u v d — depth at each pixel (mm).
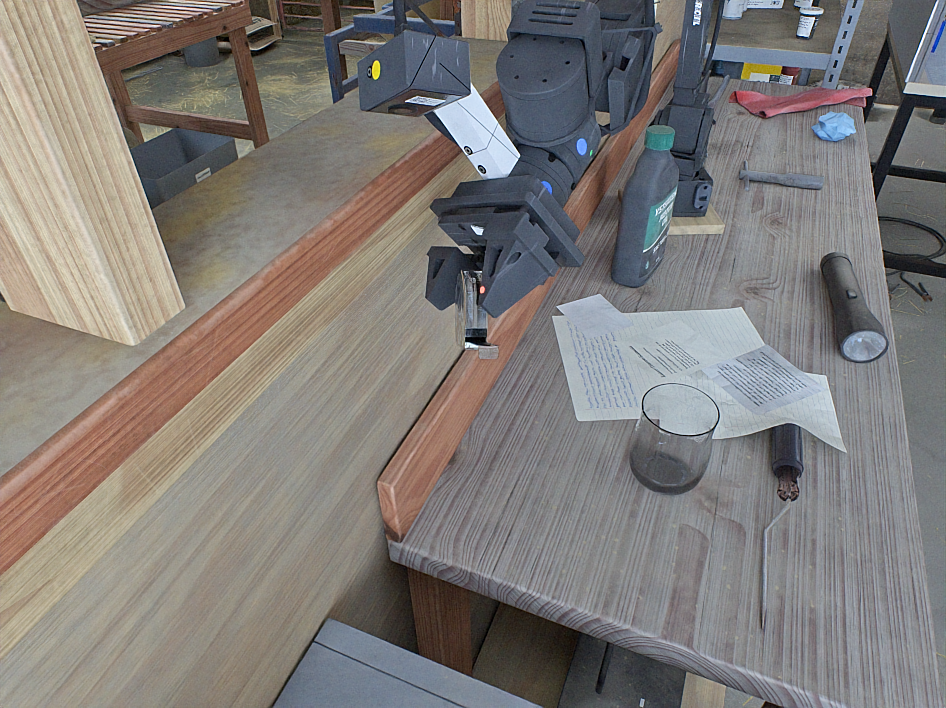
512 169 451
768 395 801
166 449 341
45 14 242
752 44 1898
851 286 914
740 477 705
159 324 330
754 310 945
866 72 4194
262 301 373
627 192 911
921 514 1742
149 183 2960
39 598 288
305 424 465
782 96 1672
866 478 701
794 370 839
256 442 414
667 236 1018
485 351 381
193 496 370
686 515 667
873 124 3981
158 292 324
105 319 313
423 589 746
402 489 613
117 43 2545
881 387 813
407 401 631
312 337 446
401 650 542
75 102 261
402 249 543
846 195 1231
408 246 552
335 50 1960
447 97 403
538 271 417
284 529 471
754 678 545
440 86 388
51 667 304
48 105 251
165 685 386
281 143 522
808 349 874
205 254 387
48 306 328
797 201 1214
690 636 568
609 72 463
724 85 1646
